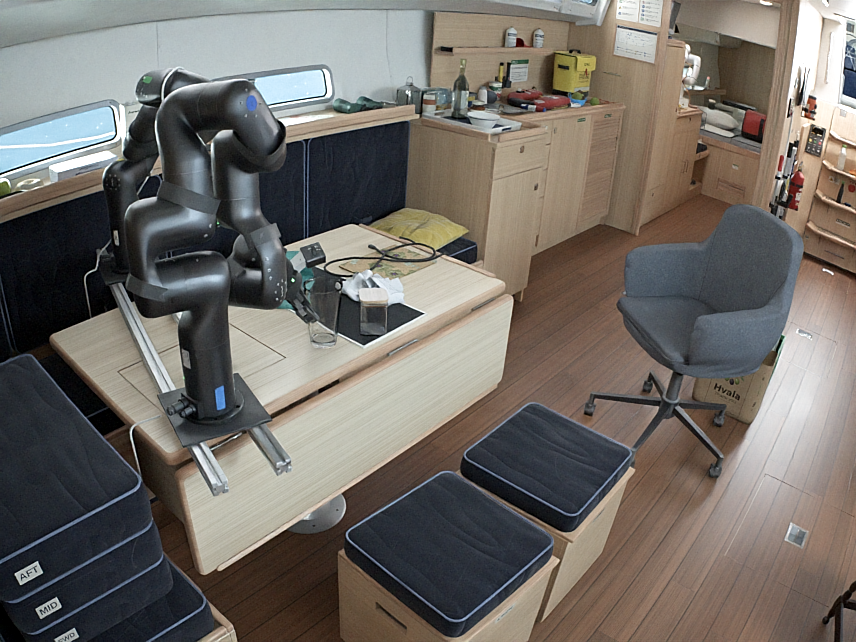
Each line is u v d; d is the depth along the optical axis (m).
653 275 2.396
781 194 3.842
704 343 1.957
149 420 1.193
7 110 1.813
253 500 1.350
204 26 2.340
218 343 1.143
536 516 1.599
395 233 2.775
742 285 2.233
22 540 0.921
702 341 1.957
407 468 2.304
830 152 4.420
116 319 1.591
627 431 2.543
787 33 3.212
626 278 2.384
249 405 1.262
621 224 4.571
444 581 1.336
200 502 1.228
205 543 1.280
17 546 0.909
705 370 2.048
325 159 2.638
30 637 0.985
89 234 1.954
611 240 4.375
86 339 1.499
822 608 1.714
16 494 0.999
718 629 1.691
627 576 1.894
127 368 1.405
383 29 3.090
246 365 1.448
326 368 1.458
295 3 2.328
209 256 1.092
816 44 4.037
